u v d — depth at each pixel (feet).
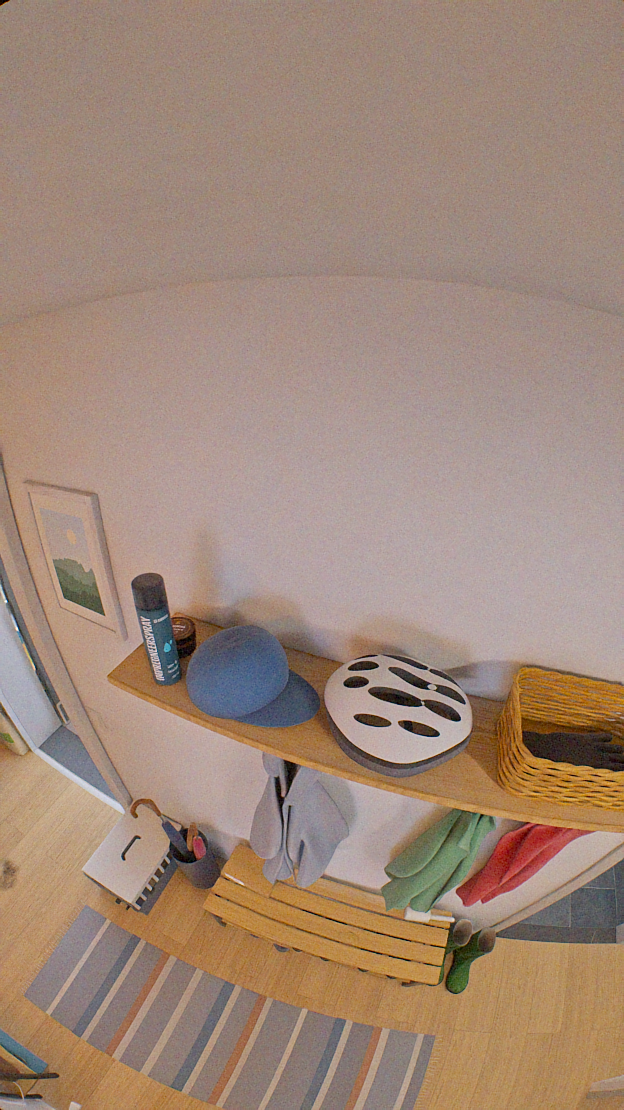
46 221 0.635
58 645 3.973
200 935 4.434
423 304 1.462
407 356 1.591
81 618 3.323
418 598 2.117
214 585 2.593
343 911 4.052
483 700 2.237
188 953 4.126
